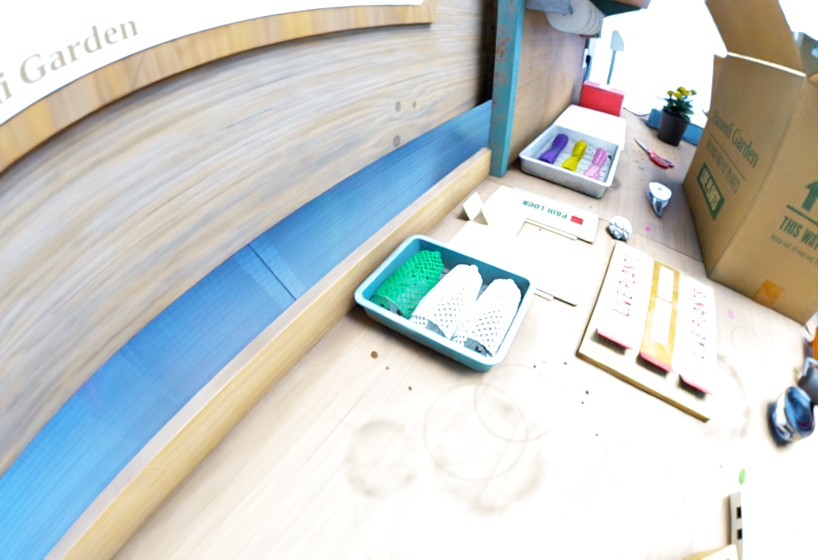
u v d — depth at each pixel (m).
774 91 0.240
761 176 0.286
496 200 0.568
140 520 0.193
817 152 0.200
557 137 0.751
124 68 0.128
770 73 0.244
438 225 0.522
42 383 0.138
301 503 0.238
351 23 0.261
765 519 0.143
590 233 0.490
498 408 0.304
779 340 0.313
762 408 0.249
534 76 0.608
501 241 0.477
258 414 0.300
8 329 0.109
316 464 0.266
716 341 0.320
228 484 0.244
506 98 0.523
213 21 0.160
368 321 0.387
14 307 0.113
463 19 0.424
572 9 0.447
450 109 0.509
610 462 0.250
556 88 0.826
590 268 0.443
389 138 0.409
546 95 0.750
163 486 0.216
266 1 0.183
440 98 0.470
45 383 0.140
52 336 0.143
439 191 0.484
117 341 0.196
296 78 0.255
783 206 0.274
